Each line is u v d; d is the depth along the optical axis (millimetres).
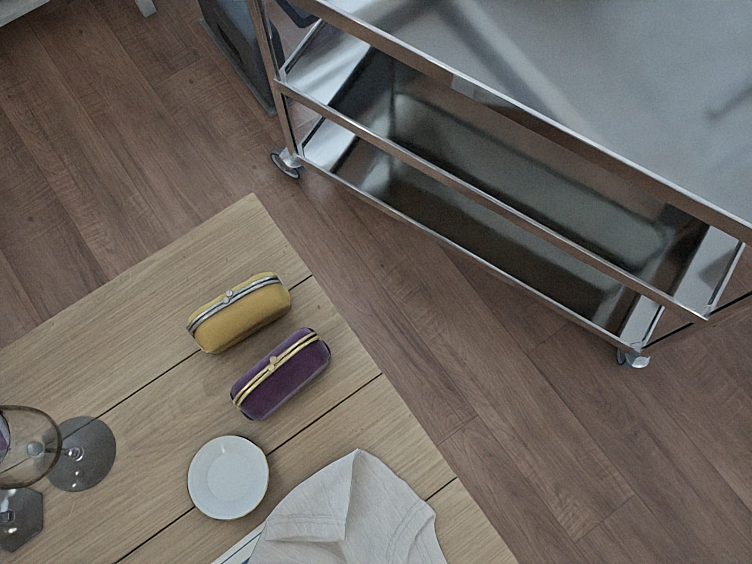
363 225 1741
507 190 1261
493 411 1592
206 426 819
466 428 1580
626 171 932
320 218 1748
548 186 1263
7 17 1686
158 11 1952
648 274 1208
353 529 762
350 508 781
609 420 1584
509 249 1556
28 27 1936
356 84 1335
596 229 1236
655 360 1628
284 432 817
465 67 981
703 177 924
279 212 1753
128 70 1890
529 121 960
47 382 837
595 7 1013
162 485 798
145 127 1833
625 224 1239
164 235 1735
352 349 848
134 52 1909
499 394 1604
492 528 782
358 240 1728
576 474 1546
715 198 914
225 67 1892
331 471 782
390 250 1719
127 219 1749
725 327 1652
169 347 850
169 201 1765
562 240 1217
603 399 1599
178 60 1900
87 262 1713
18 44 1918
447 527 782
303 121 1837
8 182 1784
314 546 772
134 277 879
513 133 1299
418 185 1608
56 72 1889
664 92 966
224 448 802
